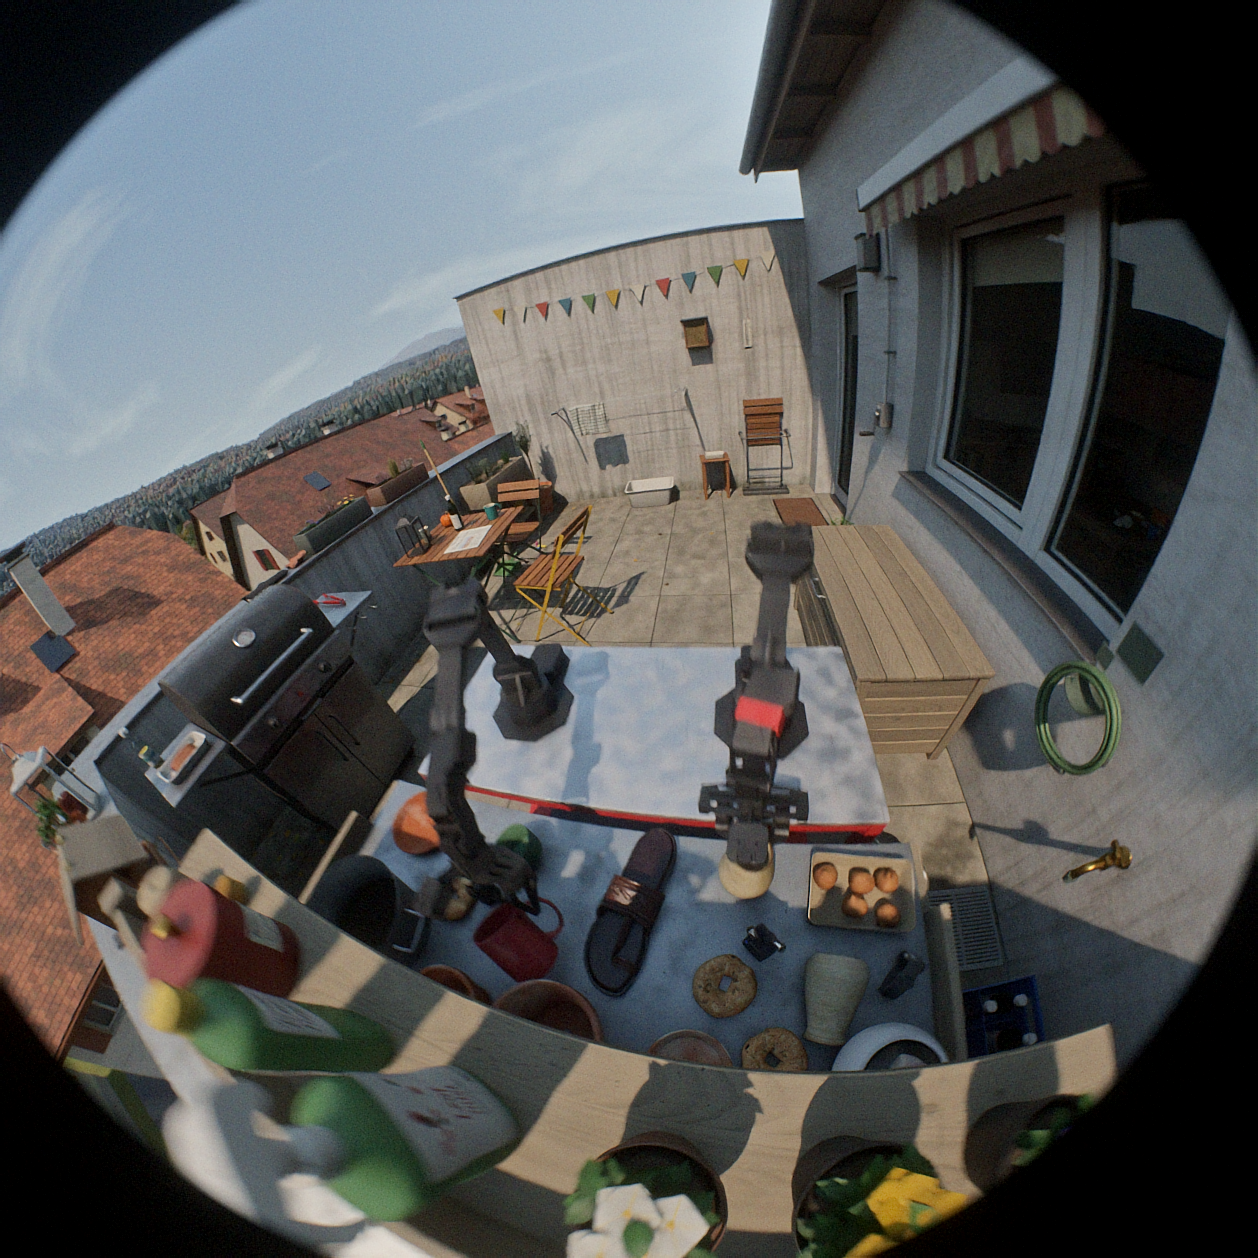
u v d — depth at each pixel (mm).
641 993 430
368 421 18694
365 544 2442
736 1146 128
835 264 2005
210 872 354
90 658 5449
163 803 1119
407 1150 83
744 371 3337
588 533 3823
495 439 4041
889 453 1865
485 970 483
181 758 912
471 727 939
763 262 2664
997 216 677
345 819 1425
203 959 175
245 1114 55
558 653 1028
